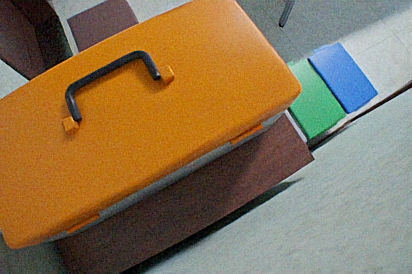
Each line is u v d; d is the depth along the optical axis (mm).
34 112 287
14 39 1061
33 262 342
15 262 305
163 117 287
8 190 260
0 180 263
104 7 1505
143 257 398
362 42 1471
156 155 275
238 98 295
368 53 1449
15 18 1177
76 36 1442
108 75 301
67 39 1441
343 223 155
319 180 348
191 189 431
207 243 374
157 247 404
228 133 287
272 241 210
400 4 1592
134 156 274
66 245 399
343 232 142
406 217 109
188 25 323
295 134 461
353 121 1204
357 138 515
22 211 254
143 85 298
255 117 291
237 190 432
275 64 308
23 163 269
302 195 322
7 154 272
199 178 437
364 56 1441
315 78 948
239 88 298
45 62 1390
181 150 277
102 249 400
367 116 920
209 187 433
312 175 429
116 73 302
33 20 1422
